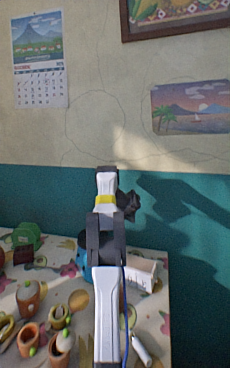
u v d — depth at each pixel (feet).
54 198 3.453
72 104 3.195
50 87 3.271
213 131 2.653
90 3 2.963
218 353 2.909
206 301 2.888
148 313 2.115
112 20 2.895
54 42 3.181
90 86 3.082
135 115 2.929
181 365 3.082
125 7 2.776
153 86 2.816
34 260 2.897
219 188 2.699
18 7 3.309
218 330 2.879
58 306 2.106
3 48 3.466
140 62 2.839
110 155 3.094
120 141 3.029
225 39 2.519
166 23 2.682
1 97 3.572
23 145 3.533
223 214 2.715
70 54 3.126
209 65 2.597
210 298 2.868
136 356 1.784
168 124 2.807
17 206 3.696
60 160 3.350
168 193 2.897
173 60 2.714
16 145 3.576
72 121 3.222
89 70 3.063
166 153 2.854
